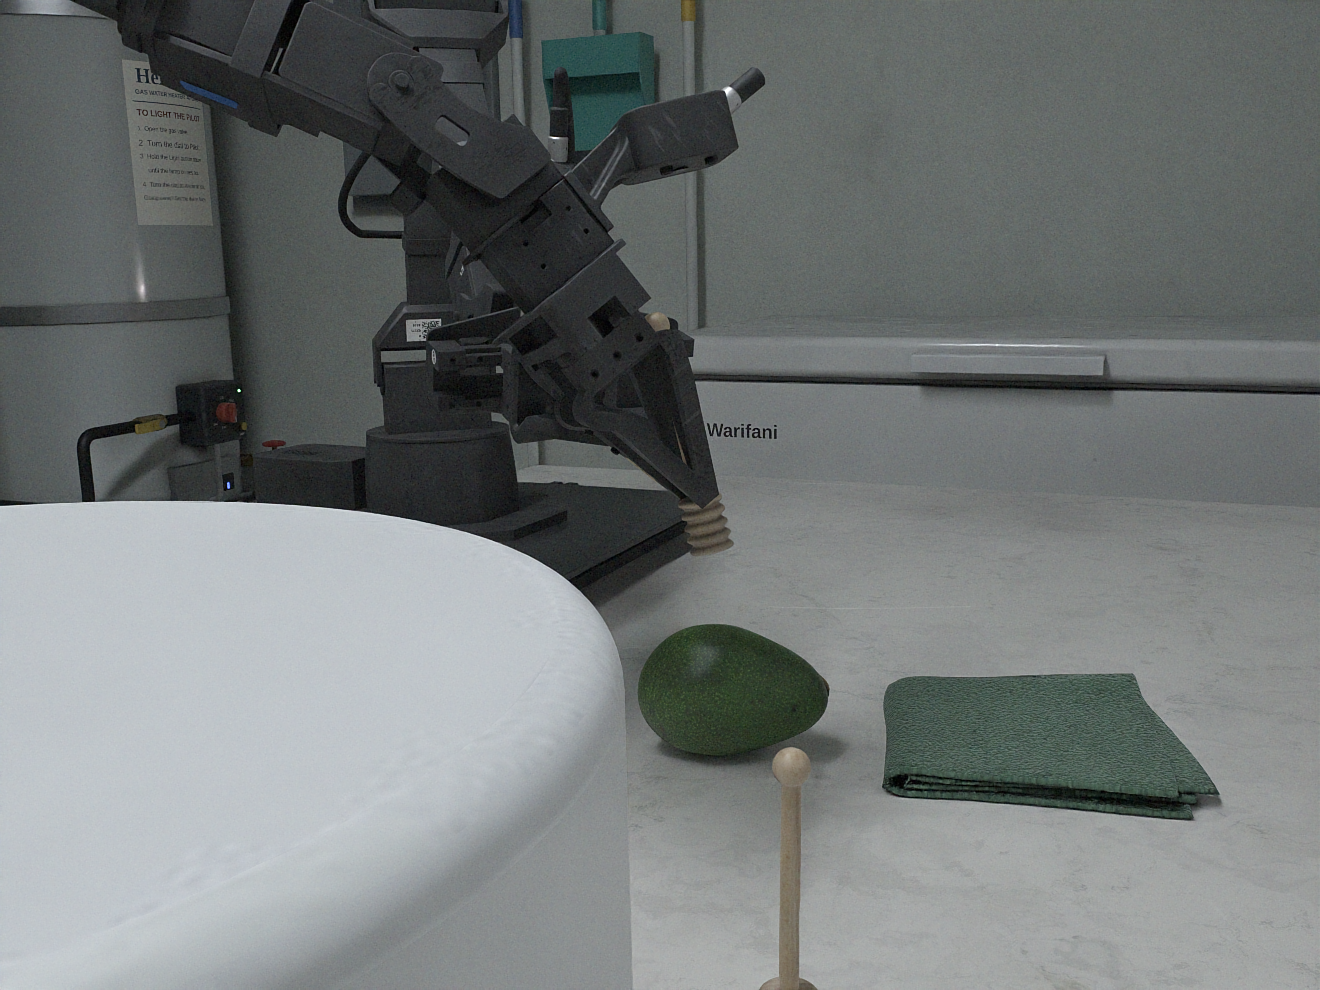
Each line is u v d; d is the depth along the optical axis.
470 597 0.194
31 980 0.094
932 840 0.578
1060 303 2.220
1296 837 0.573
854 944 0.493
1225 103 2.061
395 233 1.057
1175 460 1.596
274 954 0.103
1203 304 2.130
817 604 0.961
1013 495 1.355
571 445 2.658
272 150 2.816
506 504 1.089
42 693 0.155
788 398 1.783
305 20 0.499
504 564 0.214
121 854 0.112
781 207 2.385
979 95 2.208
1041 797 0.612
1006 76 2.185
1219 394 1.562
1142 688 0.766
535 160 0.521
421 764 0.131
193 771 0.130
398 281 2.750
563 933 0.140
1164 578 1.012
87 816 0.120
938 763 0.627
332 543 0.232
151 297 2.440
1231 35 2.040
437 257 1.050
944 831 0.586
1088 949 0.486
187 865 0.110
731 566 1.080
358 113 0.505
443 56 0.900
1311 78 2.007
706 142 0.538
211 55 0.492
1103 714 0.690
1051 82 2.159
